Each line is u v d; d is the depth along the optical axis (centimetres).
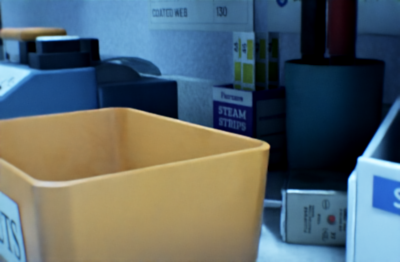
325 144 38.0
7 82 45.4
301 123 38.7
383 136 24.9
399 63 44.0
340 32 37.5
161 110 51.4
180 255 24.6
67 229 21.4
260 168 26.2
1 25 60.1
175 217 24.0
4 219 25.1
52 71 45.4
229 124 46.2
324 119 37.7
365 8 45.6
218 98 47.0
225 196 25.3
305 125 38.5
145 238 23.4
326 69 37.0
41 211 21.3
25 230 23.0
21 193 22.5
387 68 45.0
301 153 39.2
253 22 56.6
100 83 50.2
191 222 24.5
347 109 37.4
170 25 68.5
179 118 66.9
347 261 25.2
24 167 34.9
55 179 36.1
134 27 76.1
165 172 23.2
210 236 25.3
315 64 39.8
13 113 44.1
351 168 38.3
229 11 59.3
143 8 73.7
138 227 23.1
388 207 23.1
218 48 62.0
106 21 82.4
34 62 45.9
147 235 23.4
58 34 49.4
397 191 22.6
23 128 34.7
